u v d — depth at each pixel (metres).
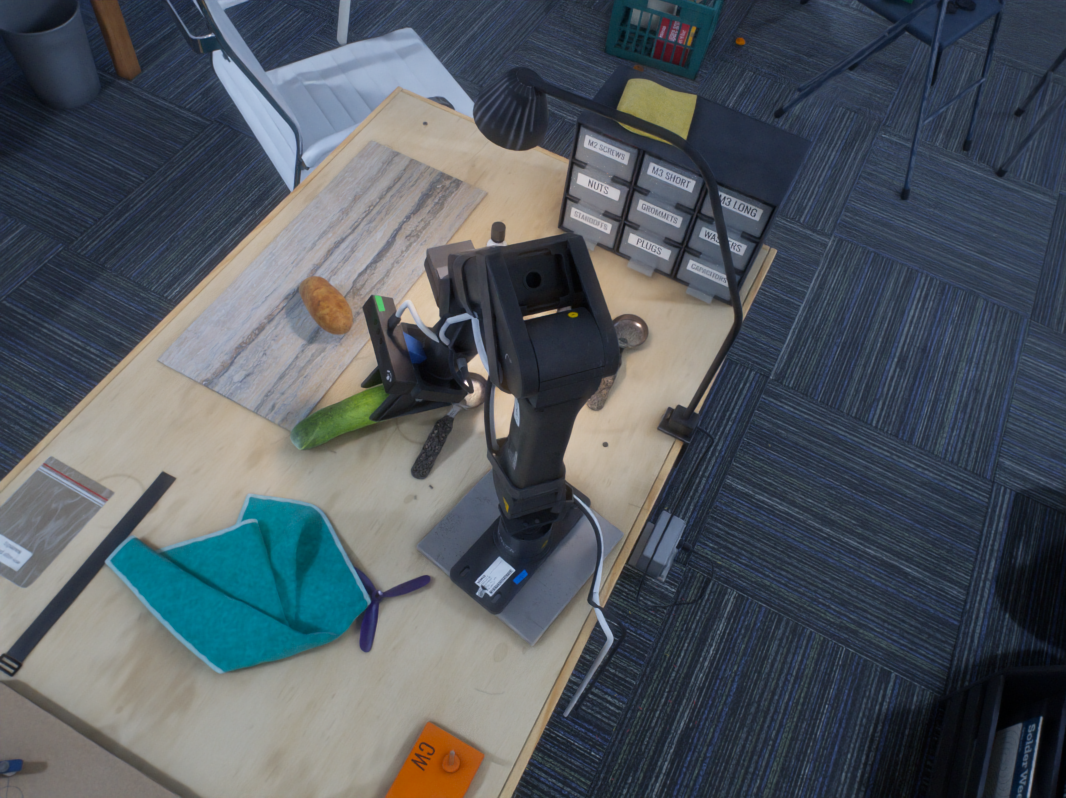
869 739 1.784
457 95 2.013
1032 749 1.498
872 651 1.887
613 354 0.690
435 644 0.952
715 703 1.794
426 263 1.016
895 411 2.246
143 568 0.952
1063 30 3.304
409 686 0.925
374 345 0.973
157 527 0.995
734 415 2.191
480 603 0.967
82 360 2.098
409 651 0.945
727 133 1.146
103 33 2.533
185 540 0.989
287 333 1.155
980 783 1.520
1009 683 1.643
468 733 0.905
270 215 1.271
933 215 2.668
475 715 0.915
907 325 2.412
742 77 2.955
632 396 1.157
